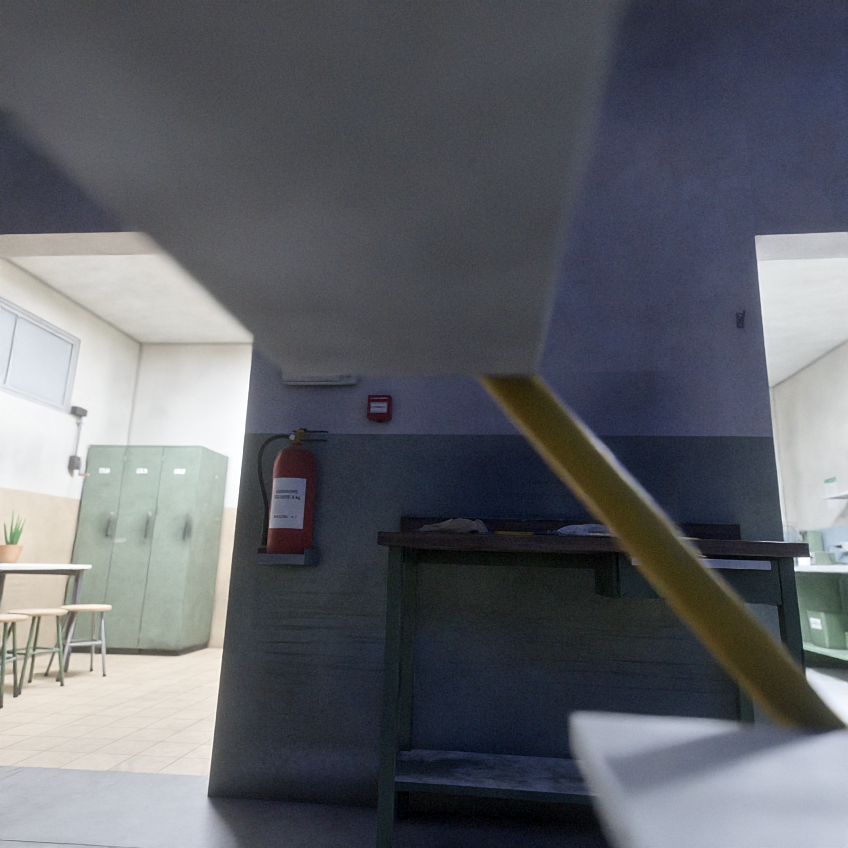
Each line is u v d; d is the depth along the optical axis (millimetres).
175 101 185
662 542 408
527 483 2308
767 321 5503
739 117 2548
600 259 2475
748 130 2531
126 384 6272
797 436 6822
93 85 180
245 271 291
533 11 152
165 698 3678
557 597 2208
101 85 180
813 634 5567
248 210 240
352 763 2158
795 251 2541
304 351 399
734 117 2550
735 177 2492
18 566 3948
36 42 166
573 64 167
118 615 5302
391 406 2414
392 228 250
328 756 2172
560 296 2459
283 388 2496
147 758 2586
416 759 1993
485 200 229
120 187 229
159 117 192
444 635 2219
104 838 1860
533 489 2301
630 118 2600
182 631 5261
